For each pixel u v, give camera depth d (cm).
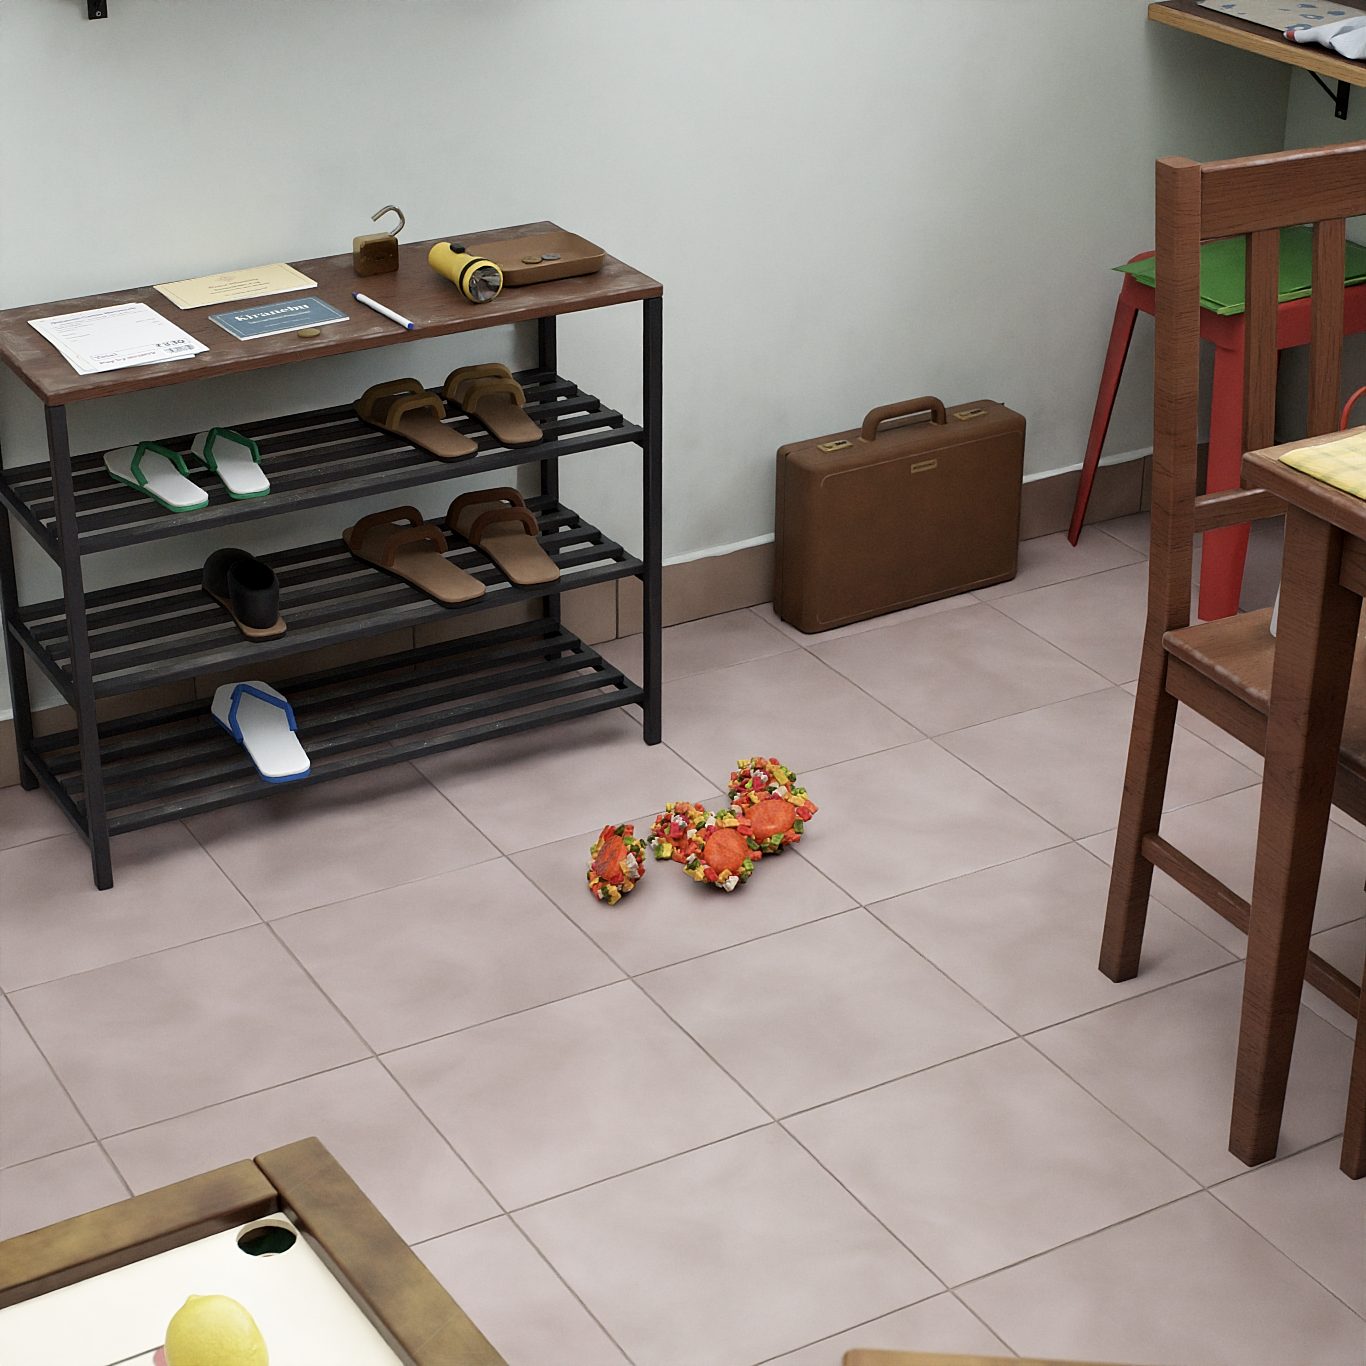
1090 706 360.0
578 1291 251.9
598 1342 245.5
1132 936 297.1
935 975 300.9
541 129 340.7
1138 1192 265.8
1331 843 327.6
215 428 321.4
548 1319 248.3
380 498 350.0
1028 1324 248.0
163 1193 183.6
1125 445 412.9
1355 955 304.9
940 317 385.0
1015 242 386.5
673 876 319.9
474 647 360.7
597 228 350.6
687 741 350.5
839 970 301.7
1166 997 297.1
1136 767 287.1
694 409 369.6
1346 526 230.1
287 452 340.5
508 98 336.6
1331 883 319.1
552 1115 276.9
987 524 388.5
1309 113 399.0
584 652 357.9
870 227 372.6
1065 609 387.4
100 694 307.7
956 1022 292.6
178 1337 162.7
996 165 379.4
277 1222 183.9
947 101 370.8
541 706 359.2
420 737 351.1
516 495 348.2
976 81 372.0
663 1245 258.1
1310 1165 269.7
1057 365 399.7
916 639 378.2
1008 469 386.6
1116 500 415.5
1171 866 286.3
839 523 373.4
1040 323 394.8
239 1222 182.9
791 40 354.2
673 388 366.5
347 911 312.4
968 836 328.8
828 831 329.7
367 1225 180.7
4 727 334.6
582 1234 259.5
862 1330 247.2
